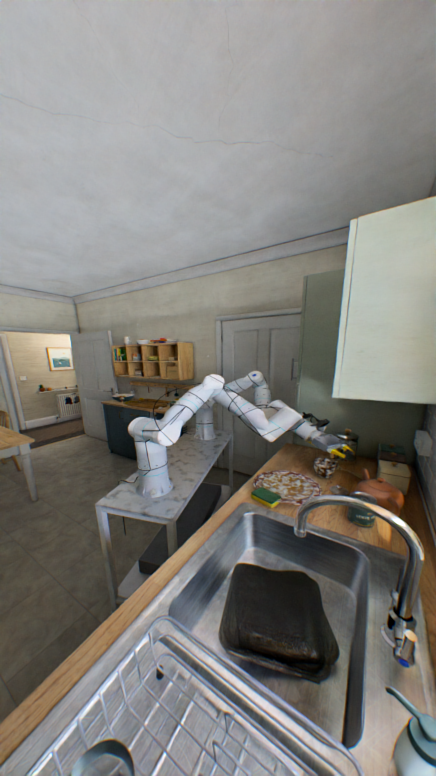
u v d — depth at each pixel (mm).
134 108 819
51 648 1064
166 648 467
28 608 1234
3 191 1221
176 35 634
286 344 2071
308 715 466
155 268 2332
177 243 1815
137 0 570
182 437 1788
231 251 1969
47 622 1168
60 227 1569
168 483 1097
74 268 2304
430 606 535
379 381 792
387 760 333
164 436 944
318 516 834
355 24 617
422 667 430
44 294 3177
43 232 1629
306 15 599
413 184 1209
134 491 1086
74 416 4949
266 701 391
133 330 3021
